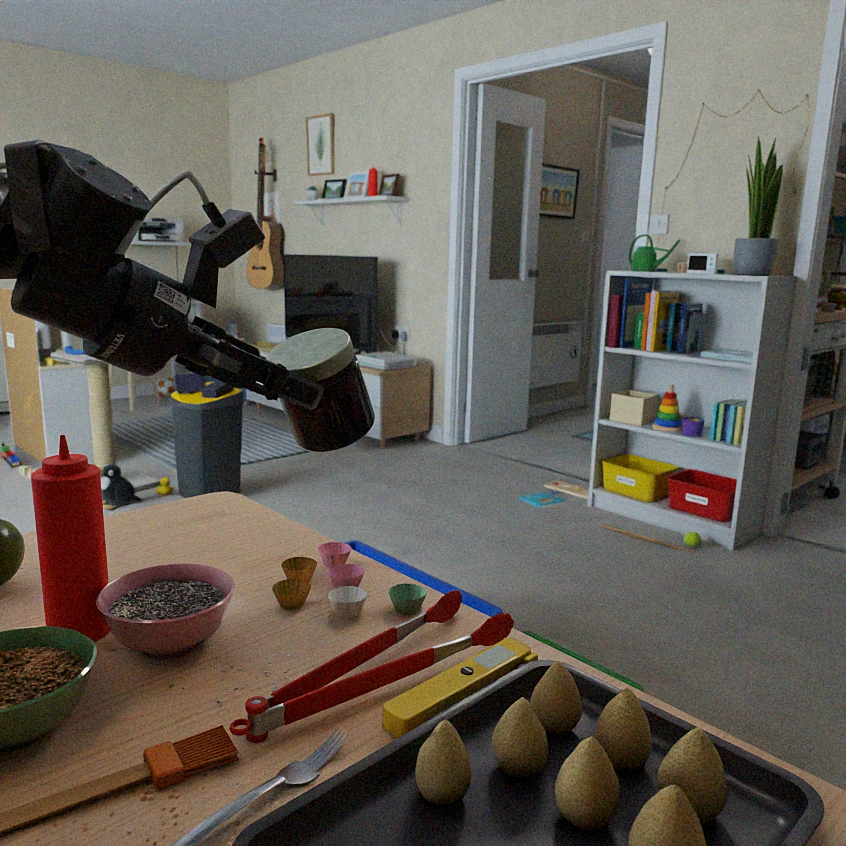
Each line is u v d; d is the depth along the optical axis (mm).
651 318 3030
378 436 4153
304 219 5108
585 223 5163
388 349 4642
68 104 4874
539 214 4780
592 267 5316
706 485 3145
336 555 830
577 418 5155
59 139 4875
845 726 1797
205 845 445
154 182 5349
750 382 2723
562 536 2974
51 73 4773
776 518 3002
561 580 2570
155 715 568
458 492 3492
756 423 2795
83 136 4971
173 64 5063
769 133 2819
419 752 484
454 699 577
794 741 1736
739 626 2276
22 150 457
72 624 655
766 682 1977
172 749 512
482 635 665
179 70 5230
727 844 454
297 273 4869
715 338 3054
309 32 4245
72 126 4914
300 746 536
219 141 5626
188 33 4322
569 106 4816
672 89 3073
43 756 519
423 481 3648
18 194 457
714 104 2956
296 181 5116
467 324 4243
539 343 4894
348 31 4208
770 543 2953
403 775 503
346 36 4306
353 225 4727
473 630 708
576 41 3358
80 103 4922
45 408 3536
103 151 5074
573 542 2914
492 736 515
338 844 447
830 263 4139
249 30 4234
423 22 4011
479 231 4111
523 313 4503
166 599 681
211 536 923
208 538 917
